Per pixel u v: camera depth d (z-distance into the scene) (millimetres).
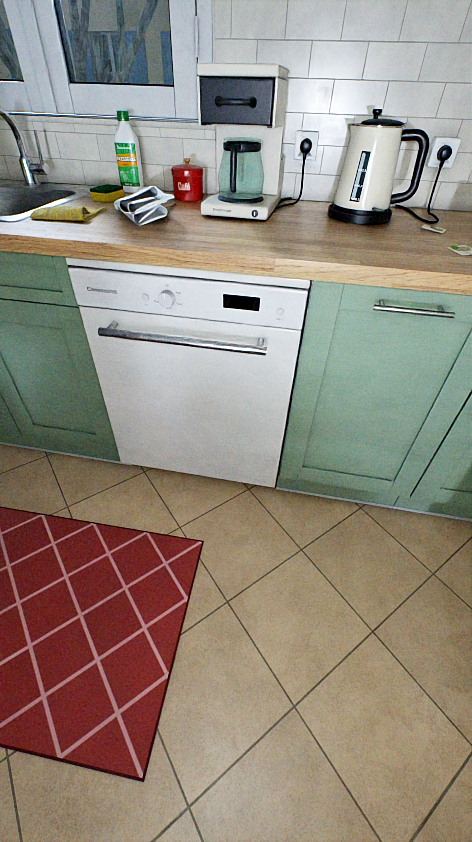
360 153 922
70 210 924
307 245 836
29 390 1238
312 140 1080
